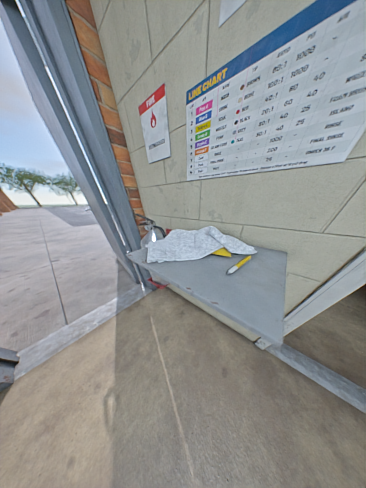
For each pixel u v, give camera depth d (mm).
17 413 500
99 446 431
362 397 532
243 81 256
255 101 259
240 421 478
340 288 325
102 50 413
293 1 187
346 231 274
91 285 1263
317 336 776
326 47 188
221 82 276
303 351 699
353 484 371
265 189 327
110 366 640
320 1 175
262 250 384
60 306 1011
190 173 438
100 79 434
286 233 348
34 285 1268
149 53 335
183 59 298
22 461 407
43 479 380
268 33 213
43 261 1781
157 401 527
